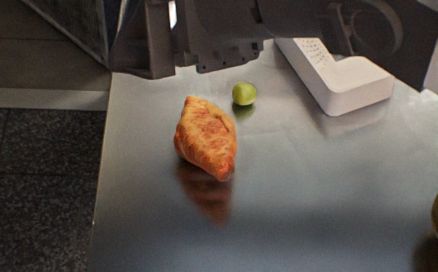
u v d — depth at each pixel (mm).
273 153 889
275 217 839
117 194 852
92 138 1939
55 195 1838
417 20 429
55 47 2116
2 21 2169
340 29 457
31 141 1929
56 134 1944
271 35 540
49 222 1795
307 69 931
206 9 555
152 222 832
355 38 459
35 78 2050
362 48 460
